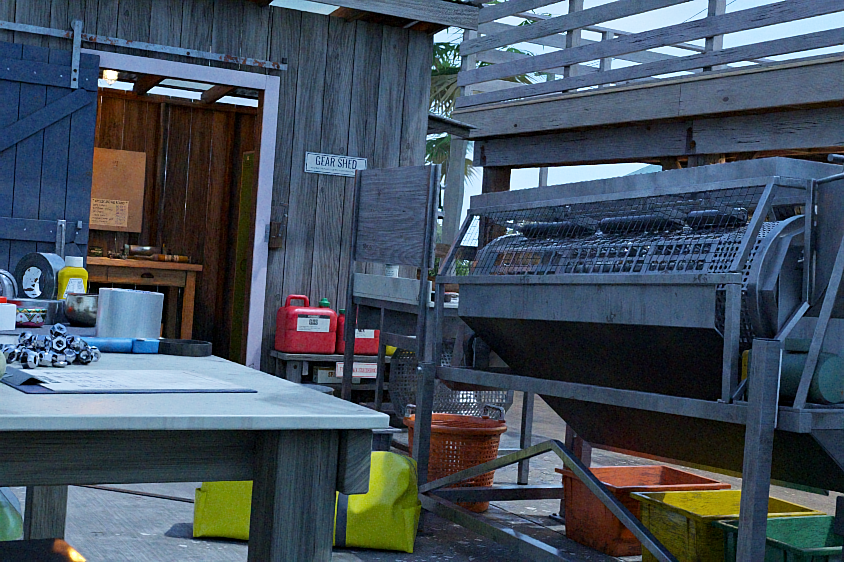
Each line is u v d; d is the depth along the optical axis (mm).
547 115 9902
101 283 9873
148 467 1545
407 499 4351
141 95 9918
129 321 2311
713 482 4743
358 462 1566
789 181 3318
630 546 4517
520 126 10262
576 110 9538
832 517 4189
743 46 7886
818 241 3268
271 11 7423
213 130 10244
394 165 7868
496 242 4740
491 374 4285
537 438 7416
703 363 3551
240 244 9488
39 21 6792
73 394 1530
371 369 7541
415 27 8080
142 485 5166
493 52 11513
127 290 2405
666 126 8938
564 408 4695
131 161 9830
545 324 4094
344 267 7739
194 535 4302
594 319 3815
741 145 8217
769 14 7691
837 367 3012
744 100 7851
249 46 7369
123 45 6961
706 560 4059
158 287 10094
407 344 5694
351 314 6287
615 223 4169
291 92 7509
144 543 4192
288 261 7559
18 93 6709
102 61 6944
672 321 3479
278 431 1534
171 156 10088
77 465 1503
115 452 1524
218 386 1683
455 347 4904
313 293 7650
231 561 4036
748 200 3955
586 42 12003
